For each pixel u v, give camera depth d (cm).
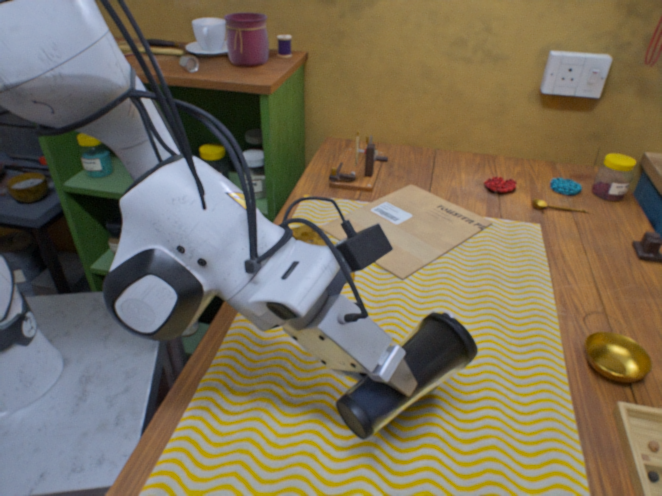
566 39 108.0
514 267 86.8
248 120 135.9
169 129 51.4
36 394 73.7
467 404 62.8
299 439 58.4
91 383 76.6
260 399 62.8
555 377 66.7
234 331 72.8
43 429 69.9
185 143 38.1
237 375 66.1
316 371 66.8
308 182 112.0
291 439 58.4
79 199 137.4
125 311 44.8
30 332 71.5
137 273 42.5
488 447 57.8
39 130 43.0
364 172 114.0
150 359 80.8
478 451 57.4
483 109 120.6
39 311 89.7
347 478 54.5
